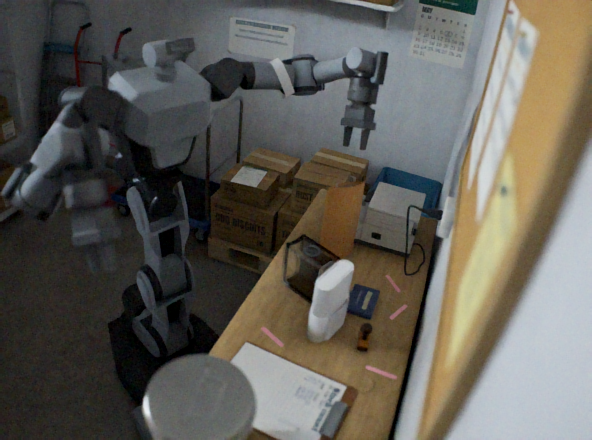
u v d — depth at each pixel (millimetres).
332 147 2887
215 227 2687
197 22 2747
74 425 1744
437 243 1703
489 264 444
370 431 1019
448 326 617
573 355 218
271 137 2987
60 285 2408
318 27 2543
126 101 1162
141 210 1447
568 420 197
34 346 2038
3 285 2328
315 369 1155
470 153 1065
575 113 270
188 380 820
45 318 2196
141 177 1360
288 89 1505
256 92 2863
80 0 2914
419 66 2477
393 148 2763
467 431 385
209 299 2499
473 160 927
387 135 2735
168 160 1336
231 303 2497
